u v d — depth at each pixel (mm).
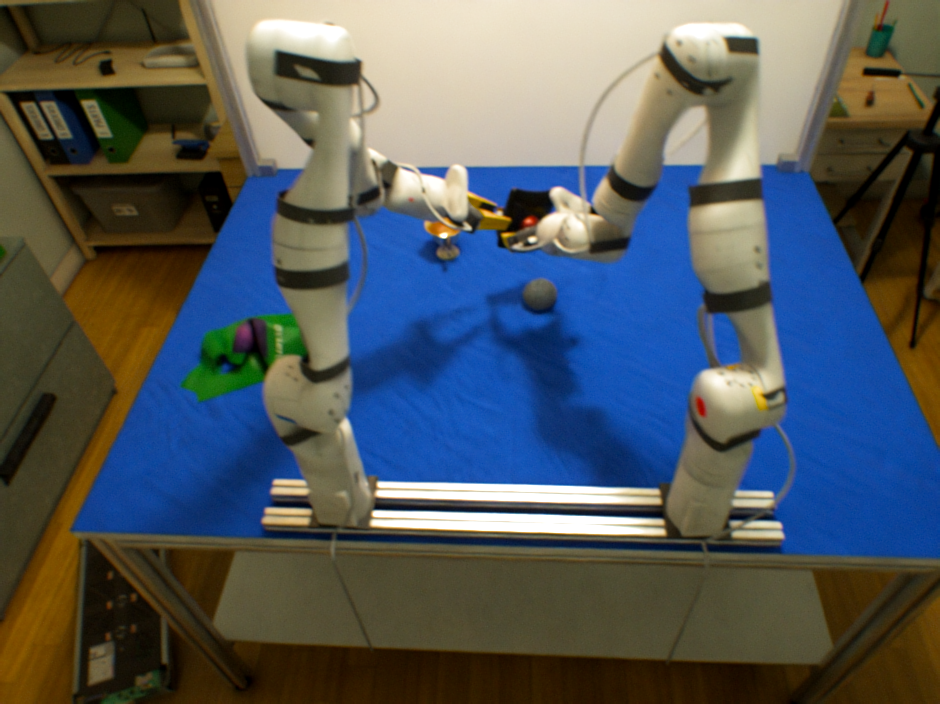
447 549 1167
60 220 2999
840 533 1132
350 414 1351
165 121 3045
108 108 2698
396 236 1727
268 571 1825
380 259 1669
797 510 1164
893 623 1325
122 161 2821
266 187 1905
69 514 2248
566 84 1734
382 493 1191
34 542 2157
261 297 1596
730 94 824
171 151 2873
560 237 1104
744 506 1142
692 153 1853
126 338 2795
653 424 1299
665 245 1653
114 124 2738
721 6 1577
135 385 2619
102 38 2784
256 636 1710
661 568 1779
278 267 845
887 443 1245
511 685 1828
